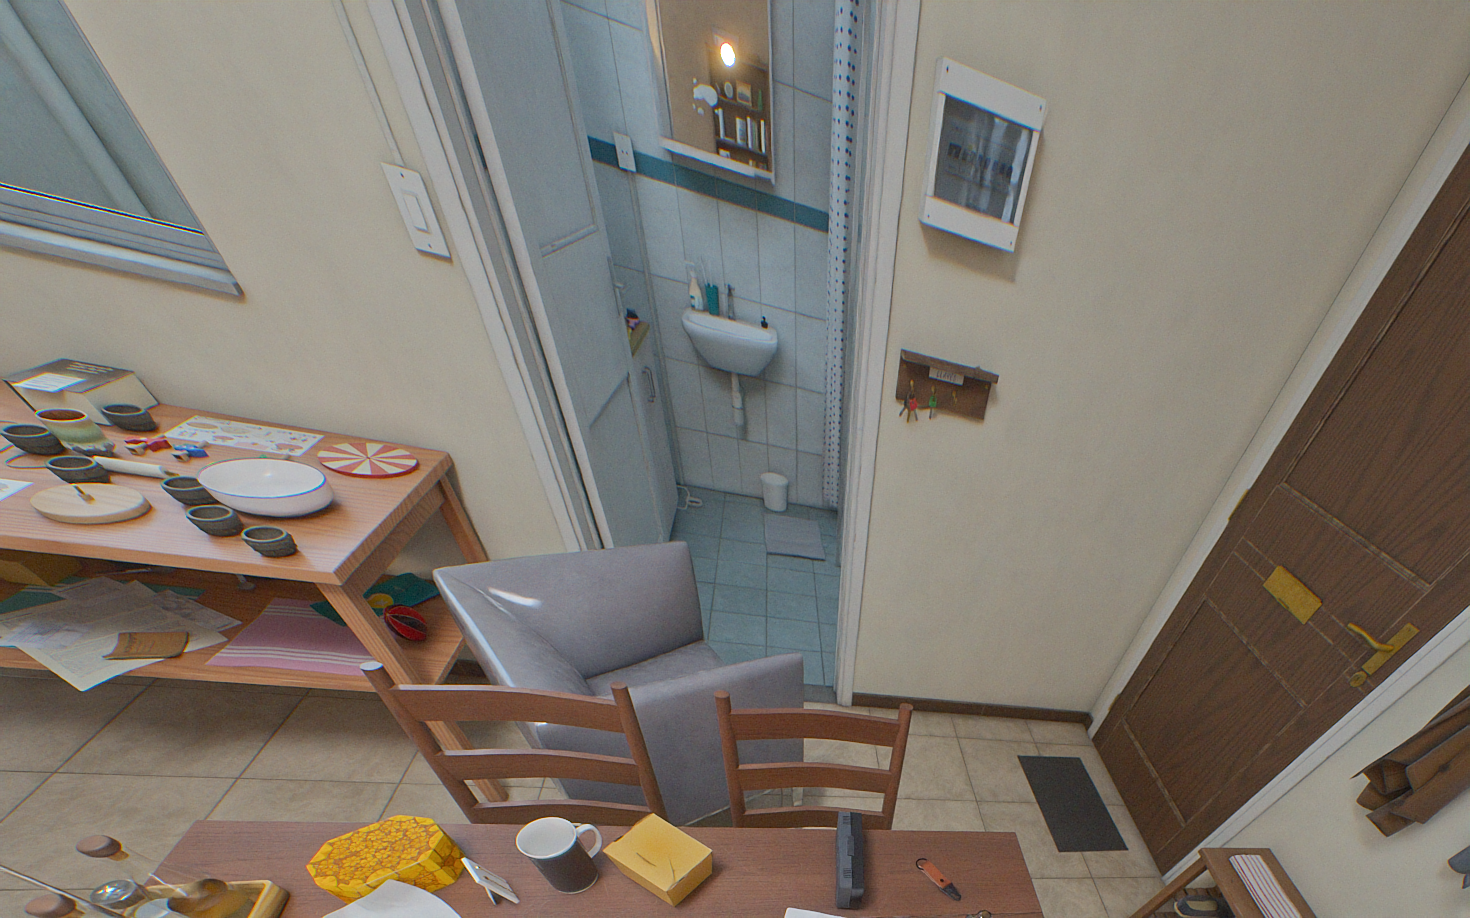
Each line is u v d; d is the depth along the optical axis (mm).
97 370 1171
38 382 1096
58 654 1181
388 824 690
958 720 2454
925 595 1957
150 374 1221
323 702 1764
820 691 2364
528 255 1244
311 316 1181
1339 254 1331
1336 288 1386
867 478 1597
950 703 2417
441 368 1279
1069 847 2104
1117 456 1651
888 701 2355
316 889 685
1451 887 1194
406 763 1693
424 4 945
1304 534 1493
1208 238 1275
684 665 1505
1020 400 1495
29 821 1355
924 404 1459
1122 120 1110
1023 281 1293
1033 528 1804
